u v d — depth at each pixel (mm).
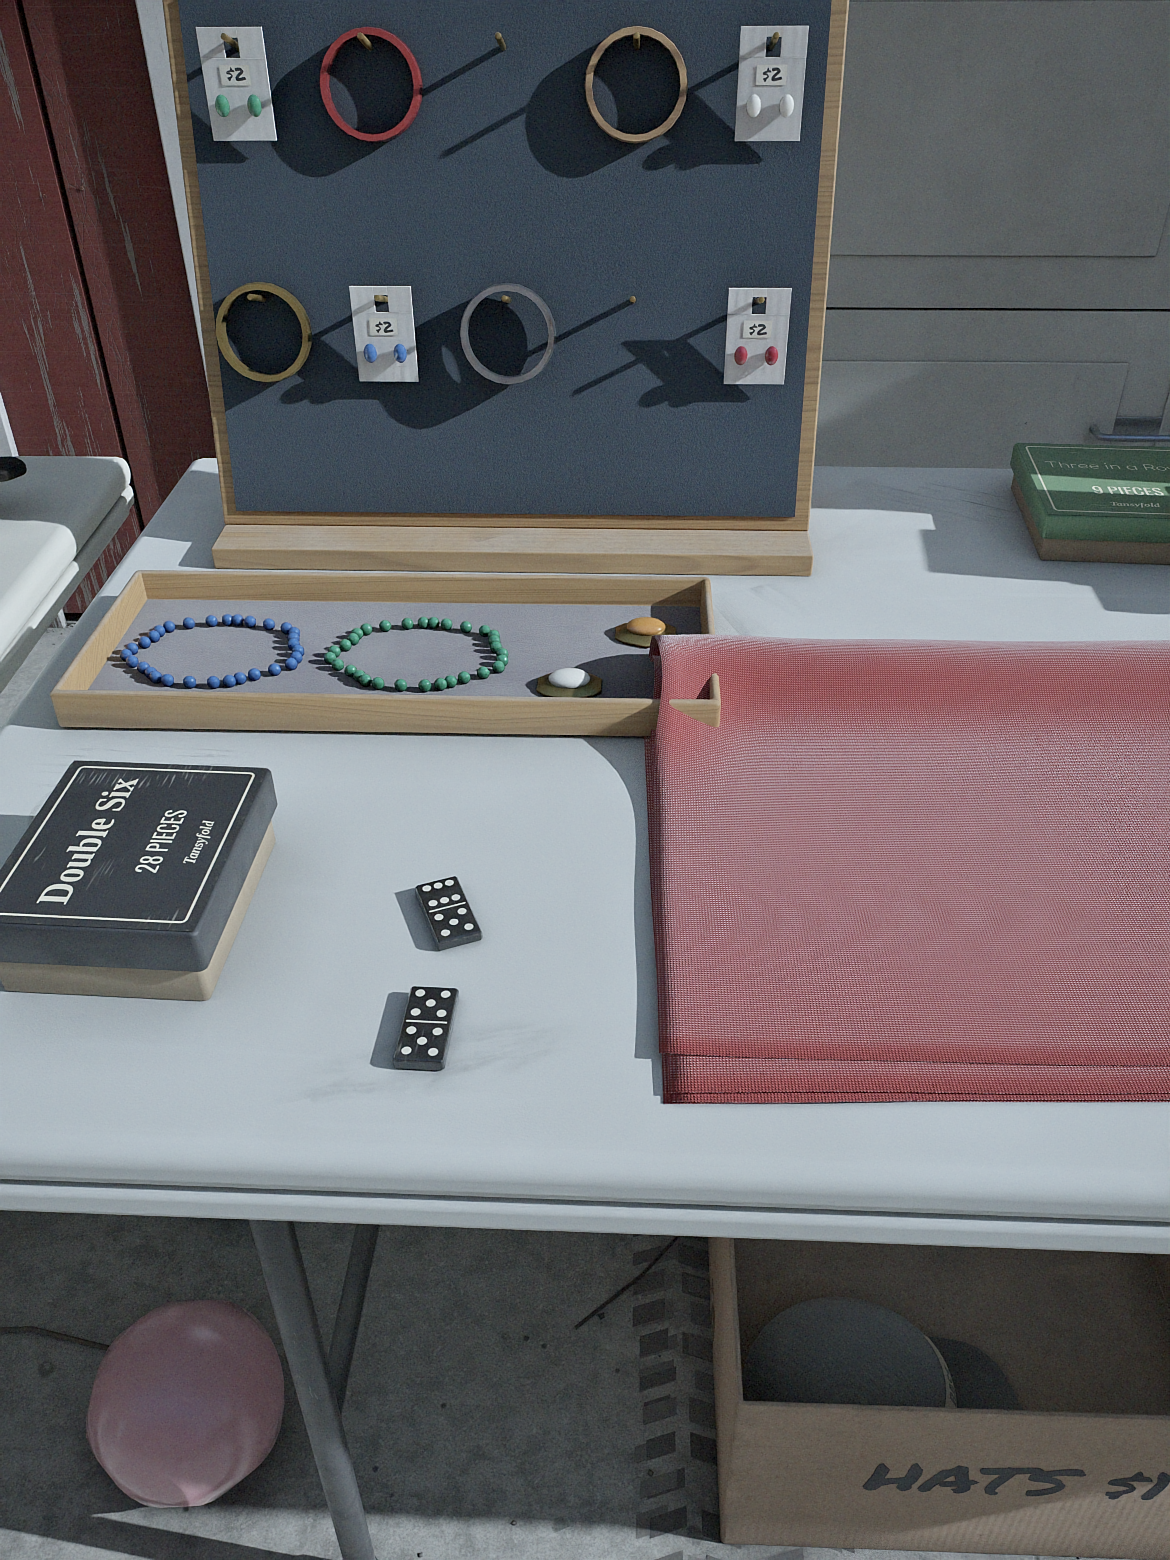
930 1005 618
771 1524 1090
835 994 625
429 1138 565
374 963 651
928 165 2019
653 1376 1236
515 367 952
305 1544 1118
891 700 814
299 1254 795
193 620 907
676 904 676
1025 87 1949
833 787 756
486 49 866
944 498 1087
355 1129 569
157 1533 1126
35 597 990
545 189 901
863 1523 1082
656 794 750
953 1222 565
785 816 735
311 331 944
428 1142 564
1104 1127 568
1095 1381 1221
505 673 858
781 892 684
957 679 818
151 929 600
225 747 803
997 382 2222
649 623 888
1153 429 2262
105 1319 1287
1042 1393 1212
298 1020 621
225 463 993
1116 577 973
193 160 903
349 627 910
